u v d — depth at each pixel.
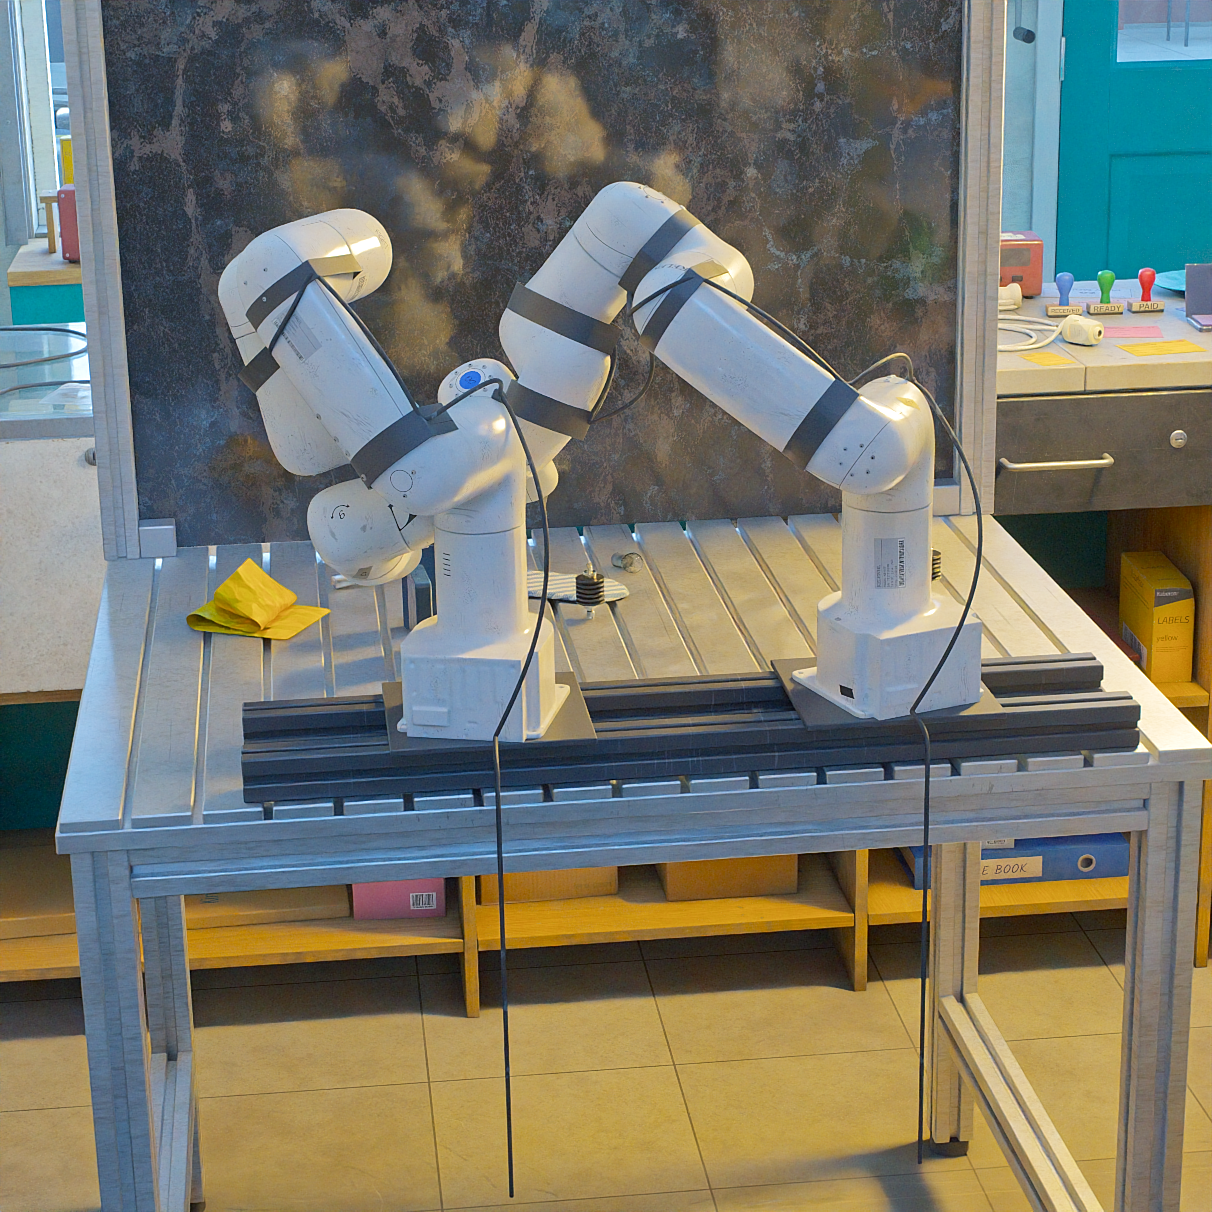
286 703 2.414
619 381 3.049
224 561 2.986
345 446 2.199
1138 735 2.377
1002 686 2.467
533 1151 3.374
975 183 2.991
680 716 2.435
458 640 2.312
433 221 2.967
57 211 5.600
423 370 3.016
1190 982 2.457
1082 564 4.184
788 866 3.812
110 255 2.894
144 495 3.019
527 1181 3.303
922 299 3.065
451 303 2.997
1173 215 5.783
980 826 2.382
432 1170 3.333
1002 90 2.963
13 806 4.101
